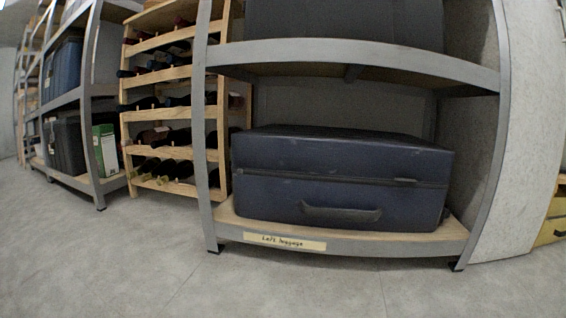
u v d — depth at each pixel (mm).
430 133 733
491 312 255
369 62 339
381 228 456
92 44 435
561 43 197
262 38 387
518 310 220
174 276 398
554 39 206
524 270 329
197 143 428
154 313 282
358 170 431
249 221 493
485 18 326
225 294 378
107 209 619
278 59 362
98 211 587
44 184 670
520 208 360
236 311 338
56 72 495
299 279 445
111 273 338
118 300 274
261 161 458
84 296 235
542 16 199
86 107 488
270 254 532
